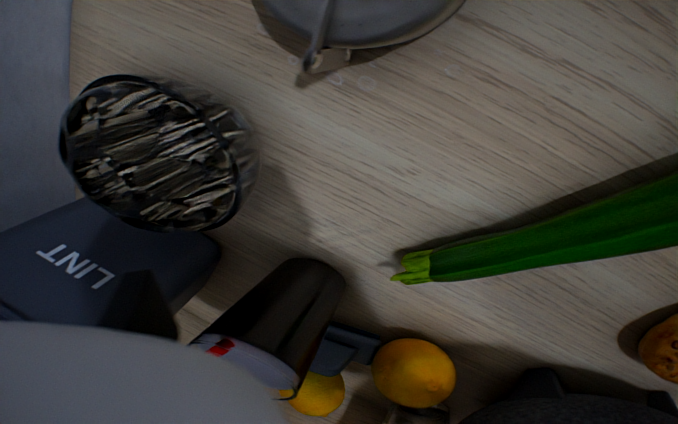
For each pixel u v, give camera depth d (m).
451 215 0.195
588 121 0.140
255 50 0.169
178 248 0.259
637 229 0.130
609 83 0.128
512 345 0.251
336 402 0.322
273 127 0.196
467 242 0.185
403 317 0.271
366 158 0.189
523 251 0.163
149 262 0.239
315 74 0.168
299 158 0.204
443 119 0.162
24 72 0.194
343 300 0.282
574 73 0.131
